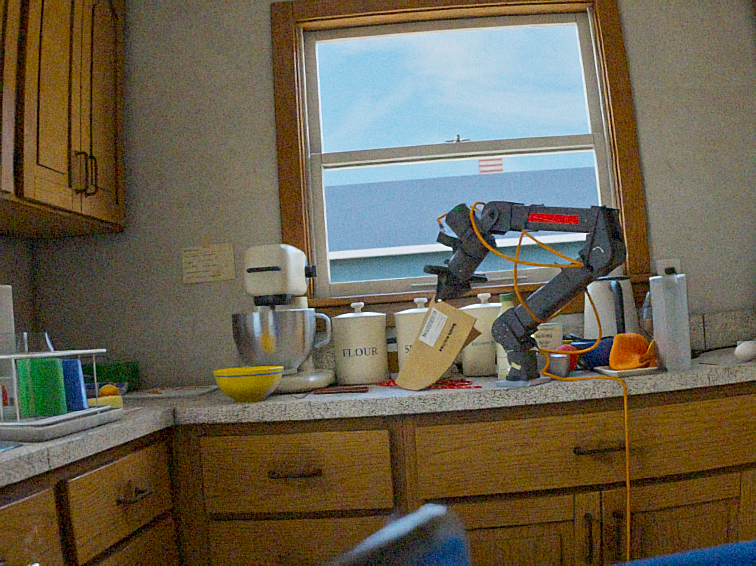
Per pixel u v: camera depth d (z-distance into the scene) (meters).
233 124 2.429
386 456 1.722
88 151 2.148
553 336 1.986
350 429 1.744
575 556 1.676
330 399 1.749
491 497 1.718
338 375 2.130
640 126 2.328
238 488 1.744
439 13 2.421
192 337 2.402
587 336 2.150
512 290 2.289
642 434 1.678
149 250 2.429
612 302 2.112
